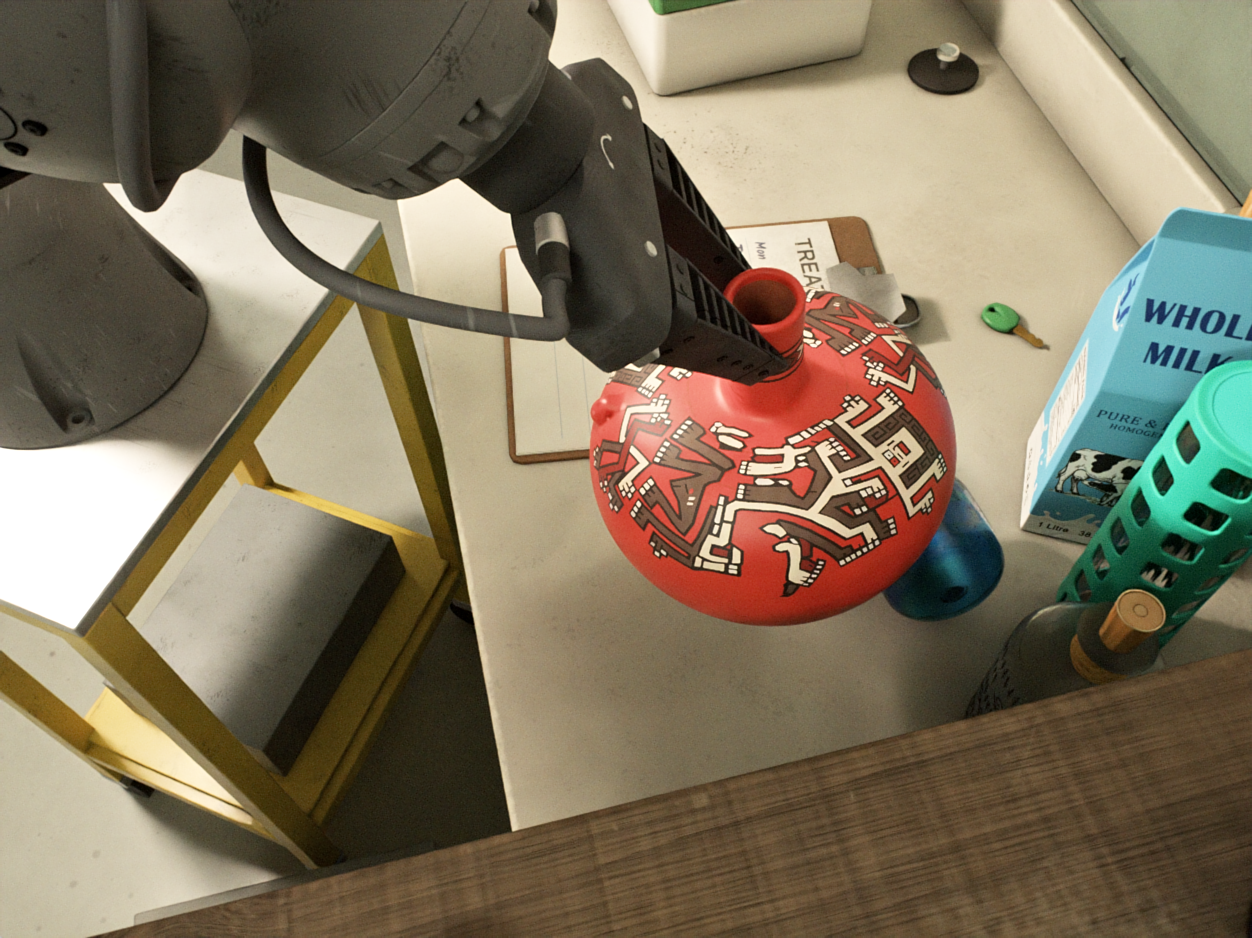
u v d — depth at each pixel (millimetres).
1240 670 337
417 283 900
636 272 351
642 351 360
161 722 961
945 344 848
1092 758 322
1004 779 319
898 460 490
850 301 545
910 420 499
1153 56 866
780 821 314
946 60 1016
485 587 737
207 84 240
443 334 867
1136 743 324
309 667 1338
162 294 900
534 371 836
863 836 311
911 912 299
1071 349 842
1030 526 743
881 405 497
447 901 304
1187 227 559
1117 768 320
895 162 970
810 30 1014
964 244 910
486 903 303
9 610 833
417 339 2061
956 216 929
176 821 1554
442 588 1525
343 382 2006
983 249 906
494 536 760
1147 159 868
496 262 911
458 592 1615
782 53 1026
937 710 680
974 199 940
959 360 839
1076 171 957
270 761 1311
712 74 1022
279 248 326
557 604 728
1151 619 504
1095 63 908
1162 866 304
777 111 1014
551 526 763
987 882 303
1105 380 614
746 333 425
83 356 849
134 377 883
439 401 829
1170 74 851
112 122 233
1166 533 555
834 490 482
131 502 850
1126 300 613
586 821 316
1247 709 329
